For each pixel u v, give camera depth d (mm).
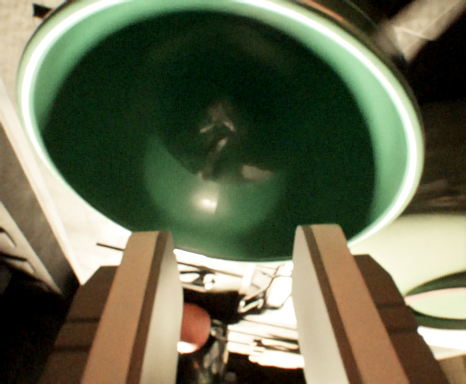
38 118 93
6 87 180
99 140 128
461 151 122
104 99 124
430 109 145
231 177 161
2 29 151
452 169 120
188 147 157
